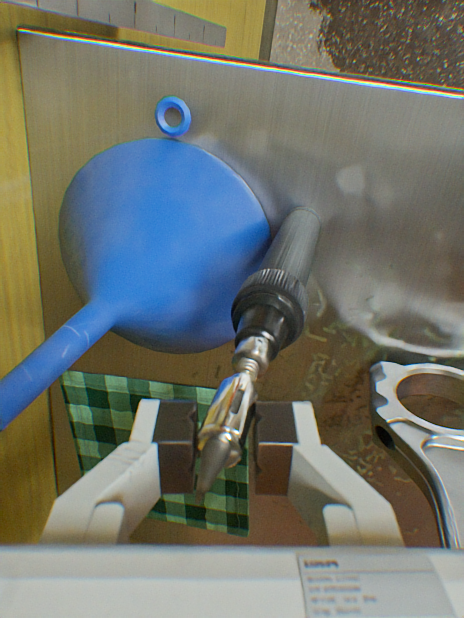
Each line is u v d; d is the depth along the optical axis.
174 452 0.108
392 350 0.295
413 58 0.941
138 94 0.260
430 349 0.289
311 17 0.950
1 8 0.252
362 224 0.264
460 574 0.072
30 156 0.293
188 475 0.112
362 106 0.237
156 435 0.108
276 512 0.387
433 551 0.076
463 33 0.905
